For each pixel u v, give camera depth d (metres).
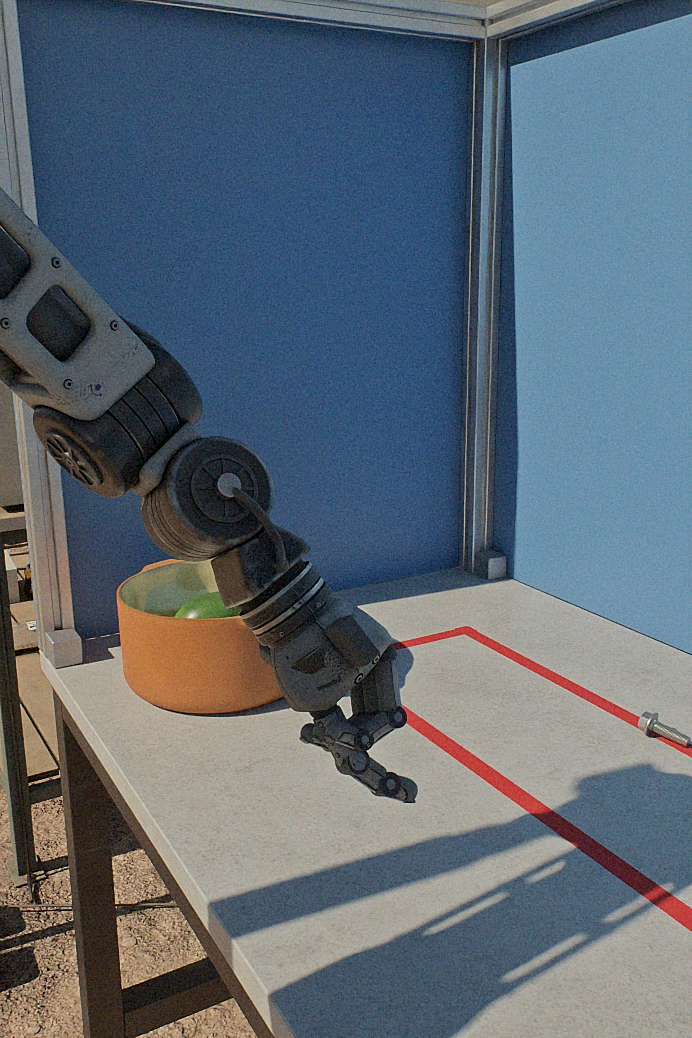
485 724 1.053
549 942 0.717
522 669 1.195
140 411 0.589
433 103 1.388
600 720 1.060
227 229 1.279
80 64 1.148
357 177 1.355
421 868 0.805
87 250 1.197
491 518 1.557
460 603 1.429
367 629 0.635
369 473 1.471
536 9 1.268
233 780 0.945
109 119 1.177
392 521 1.512
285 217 1.315
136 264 1.230
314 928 0.734
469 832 0.855
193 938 1.881
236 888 0.782
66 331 0.558
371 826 0.865
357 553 1.492
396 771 0.958
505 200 1.430
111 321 0.568
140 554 1.318
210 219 1.265
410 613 1.390
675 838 0.844
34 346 0.536
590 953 0.705
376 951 0.709
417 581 1.530
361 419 1.443
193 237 1.259
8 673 1.949
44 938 1.889
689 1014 0.649
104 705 1.110
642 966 0.692
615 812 0.884
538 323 1.403
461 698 1.117
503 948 0.711
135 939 1.878
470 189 1.435
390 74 1.345
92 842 1.312
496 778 0.943
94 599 1.300
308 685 0.619
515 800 0.904
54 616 1.246
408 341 1.454
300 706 0.628
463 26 1.340
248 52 1.242
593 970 0.689
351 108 1.328
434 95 1.386
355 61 1.316
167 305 1.261
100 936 1.350
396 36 1.338
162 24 1.184
